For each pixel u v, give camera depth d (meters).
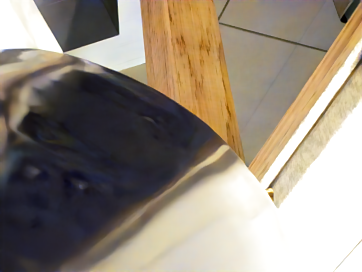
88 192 0.096
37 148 0.098
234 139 0.510
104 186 0.099
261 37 1.390
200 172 0.117
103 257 0.089
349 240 0.295
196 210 0.109
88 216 0.092
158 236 0.098
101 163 0.104
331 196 0.274
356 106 0.248
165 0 0.583
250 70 1.447
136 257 0.093
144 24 0.618
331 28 1.388
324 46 1.419
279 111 1.535
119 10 1.129
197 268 0.100
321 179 0.267
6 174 0.091
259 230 0.123
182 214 0.105
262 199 0.133
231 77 1.456
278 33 1.387
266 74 1.458
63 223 0.089
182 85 0.526
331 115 0.261
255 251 0.117
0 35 0.412
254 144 1.601
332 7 1.353
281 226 0.134
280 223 0.135
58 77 0.126
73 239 0.088
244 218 0.120
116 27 1.025
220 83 0.542
